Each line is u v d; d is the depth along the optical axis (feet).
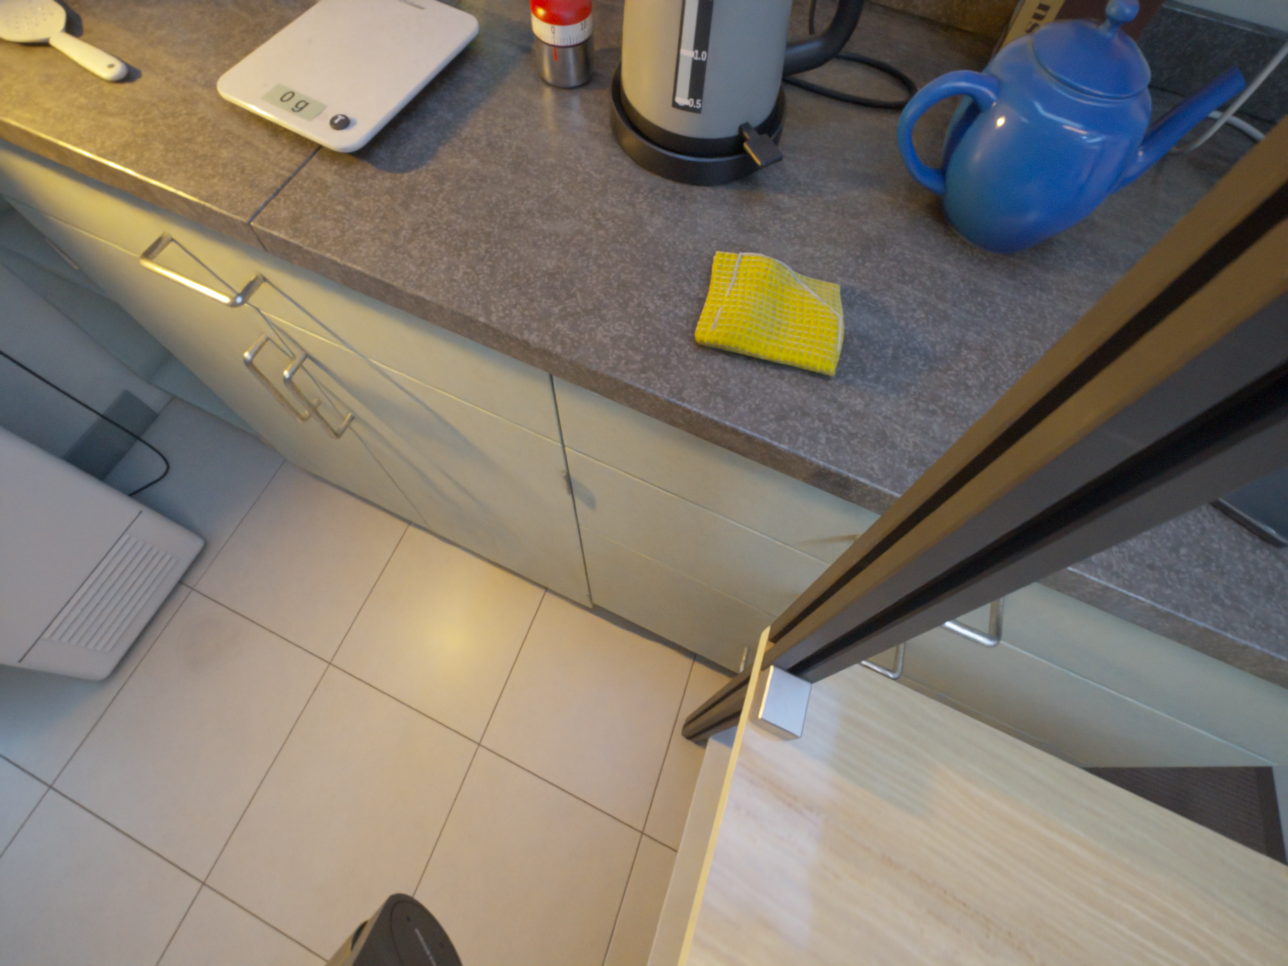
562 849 3.410
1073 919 1.273
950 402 1.296
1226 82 1.247
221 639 3.819
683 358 1.310
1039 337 1.394
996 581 0.655
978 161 1.328
